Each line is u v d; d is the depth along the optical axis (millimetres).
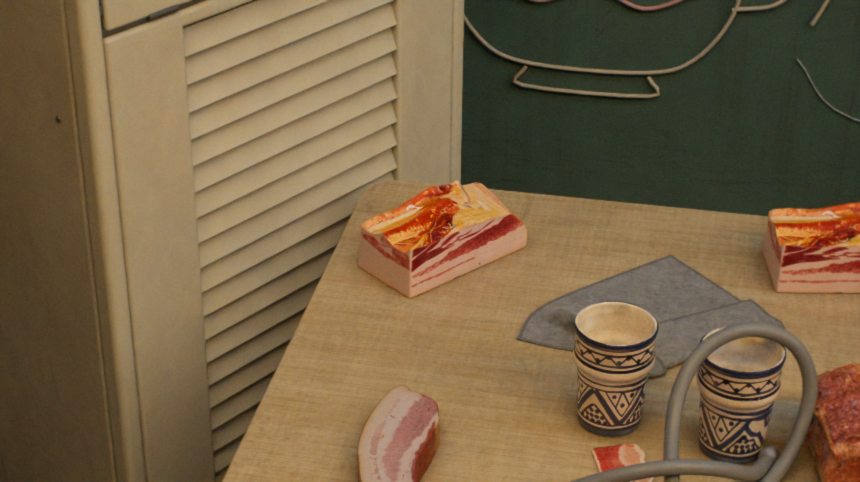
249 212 1950
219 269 1948
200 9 1768
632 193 2764
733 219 1979
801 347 1528
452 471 1550
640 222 1971
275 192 1978
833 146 2652
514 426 1612
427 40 2091
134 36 1708
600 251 1910
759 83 2623
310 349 1727
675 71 2640
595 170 2756
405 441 1541
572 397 1656
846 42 2561
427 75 2115
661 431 1607
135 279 1832
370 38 2023
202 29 1796
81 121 1719
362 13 1997
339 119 2019
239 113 1878
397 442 1539
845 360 1718
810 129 2645
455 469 1553
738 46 2599
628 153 2728
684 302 1811
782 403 1650
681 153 2710
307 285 2093
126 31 1702
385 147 2108
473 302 1811
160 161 1799
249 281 1996
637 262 1889
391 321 1776
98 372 1894
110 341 1849
